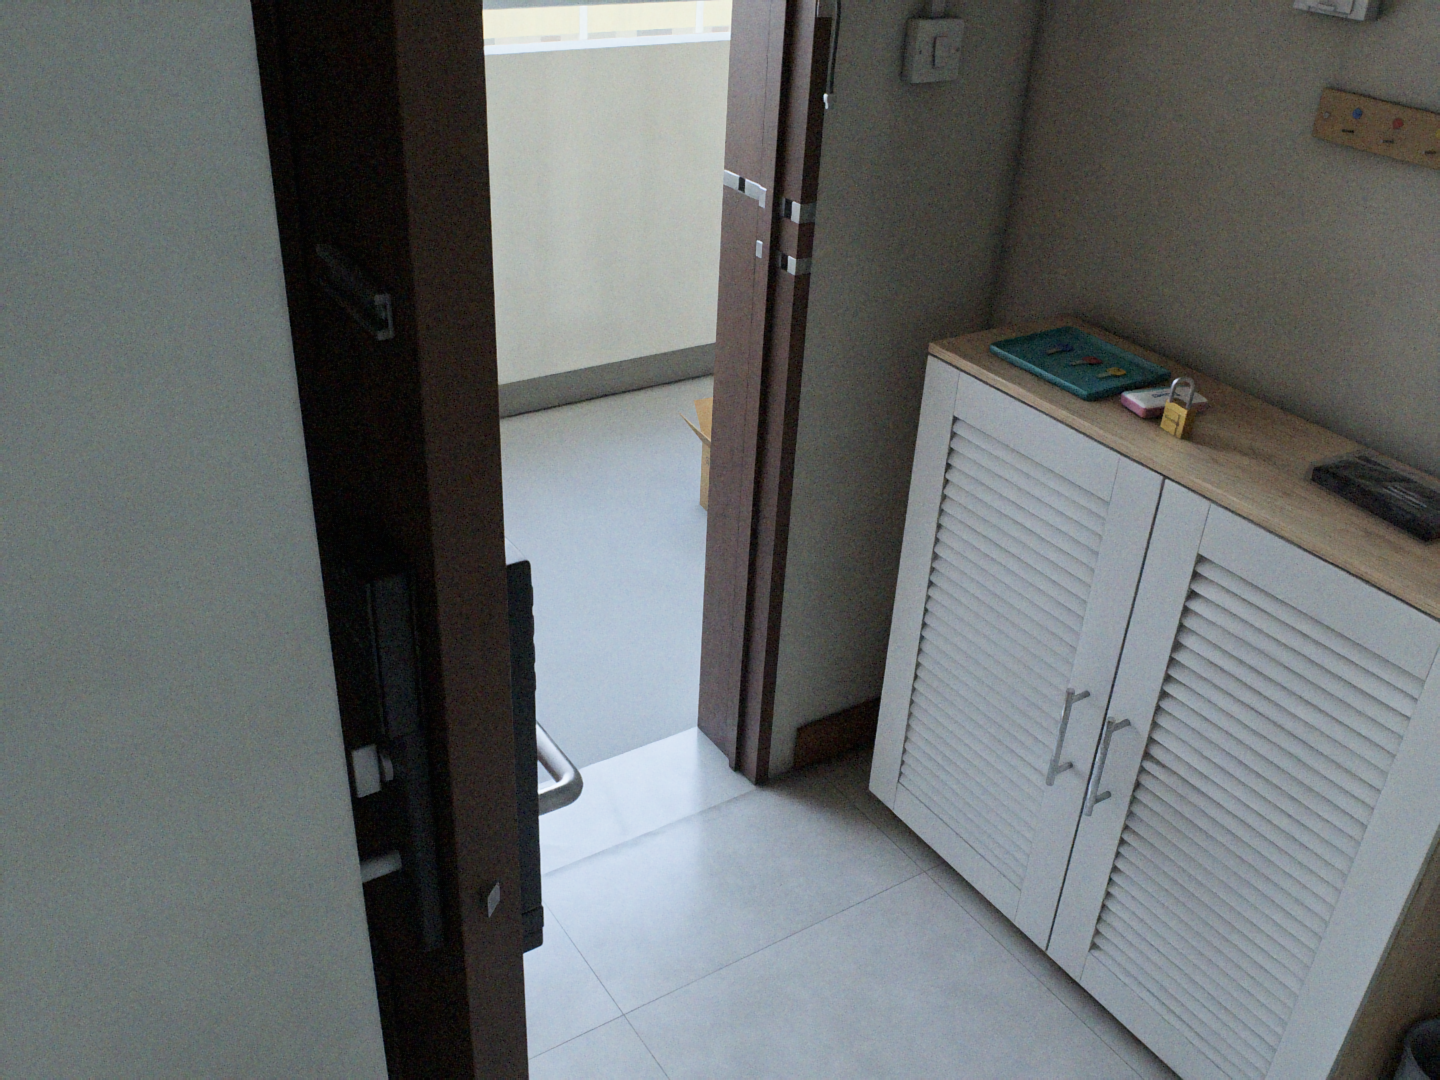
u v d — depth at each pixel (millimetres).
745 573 2255
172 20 247
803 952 2100
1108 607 1746
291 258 761
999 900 2109
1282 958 1644
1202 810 1707
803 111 1825
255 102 262
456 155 595
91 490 280
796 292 1956
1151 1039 1883
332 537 747
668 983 2033
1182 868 1762
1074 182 1998
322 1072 400
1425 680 1382
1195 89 1779
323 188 692
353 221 663
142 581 295
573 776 918
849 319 2045
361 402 729
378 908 1036
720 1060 1914
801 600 2285
